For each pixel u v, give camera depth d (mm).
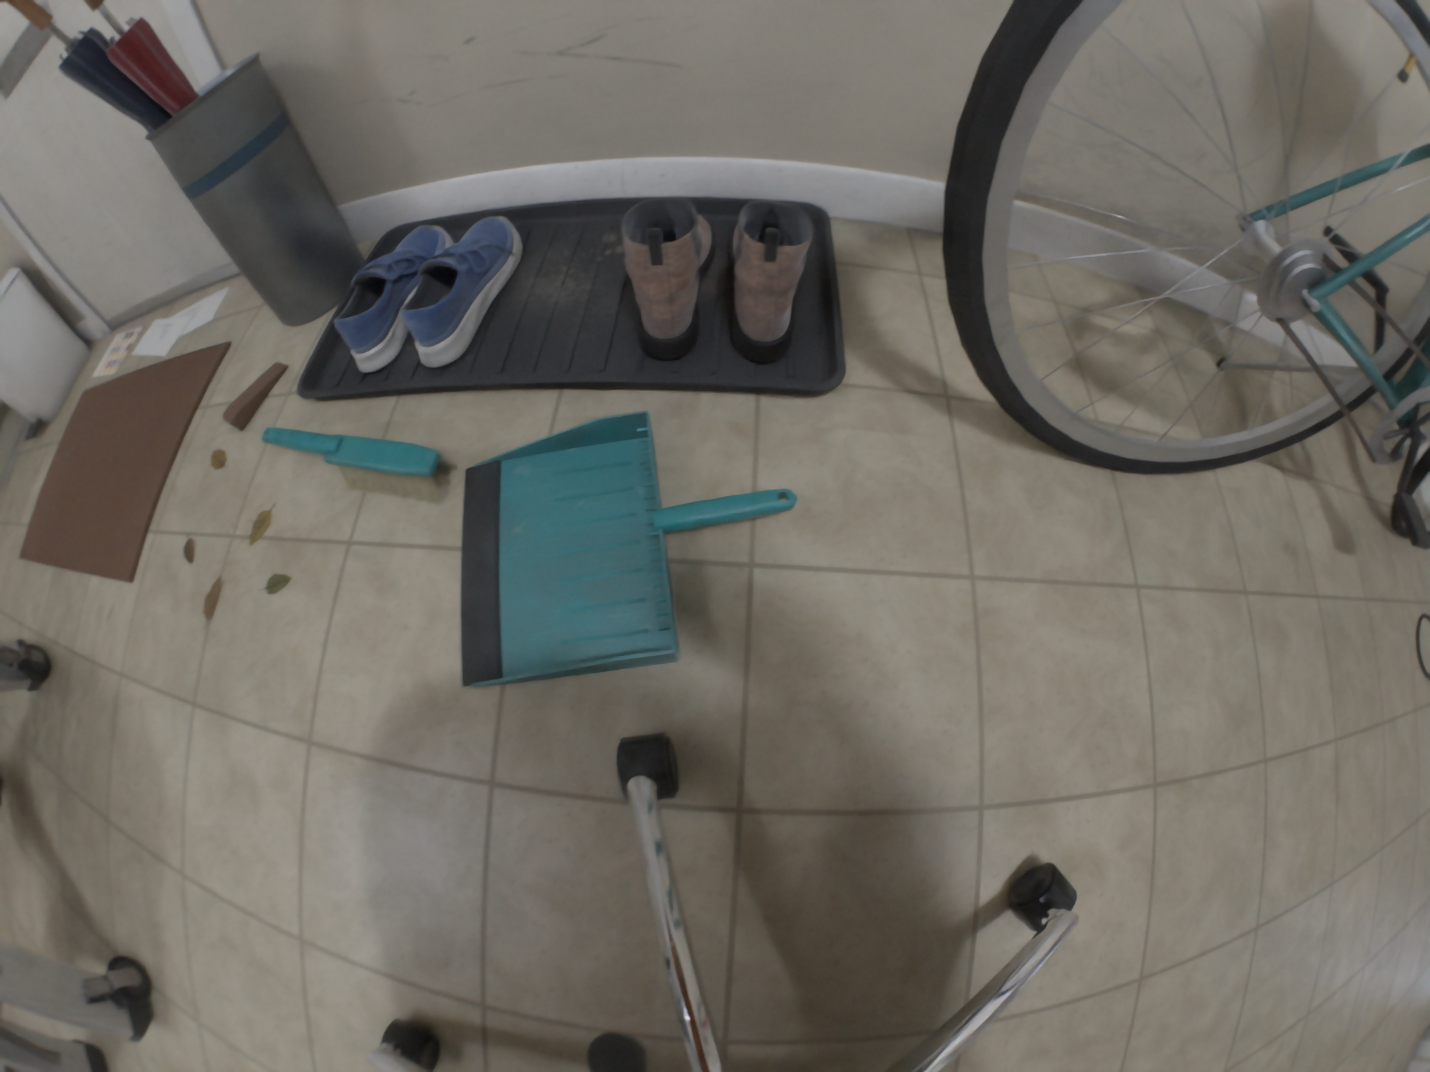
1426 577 523
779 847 431
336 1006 346
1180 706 466
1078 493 555
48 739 396
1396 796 378
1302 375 682
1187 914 380
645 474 501
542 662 481
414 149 584
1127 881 403
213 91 271
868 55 469
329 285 630
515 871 418
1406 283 379
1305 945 327
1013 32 188
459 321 583
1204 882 391
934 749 460
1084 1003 357
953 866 421
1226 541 538
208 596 496
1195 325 689
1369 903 320
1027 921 369
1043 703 473
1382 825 366
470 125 564
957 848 427
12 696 405
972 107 246
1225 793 426
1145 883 400
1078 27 171
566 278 657
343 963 367
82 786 383
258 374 625
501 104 539
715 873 423
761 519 537
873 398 592
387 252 695
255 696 460
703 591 511
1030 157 561
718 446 566
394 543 526
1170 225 584
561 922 403
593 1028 366
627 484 546
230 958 344
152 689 451
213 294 722
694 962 301
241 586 505
